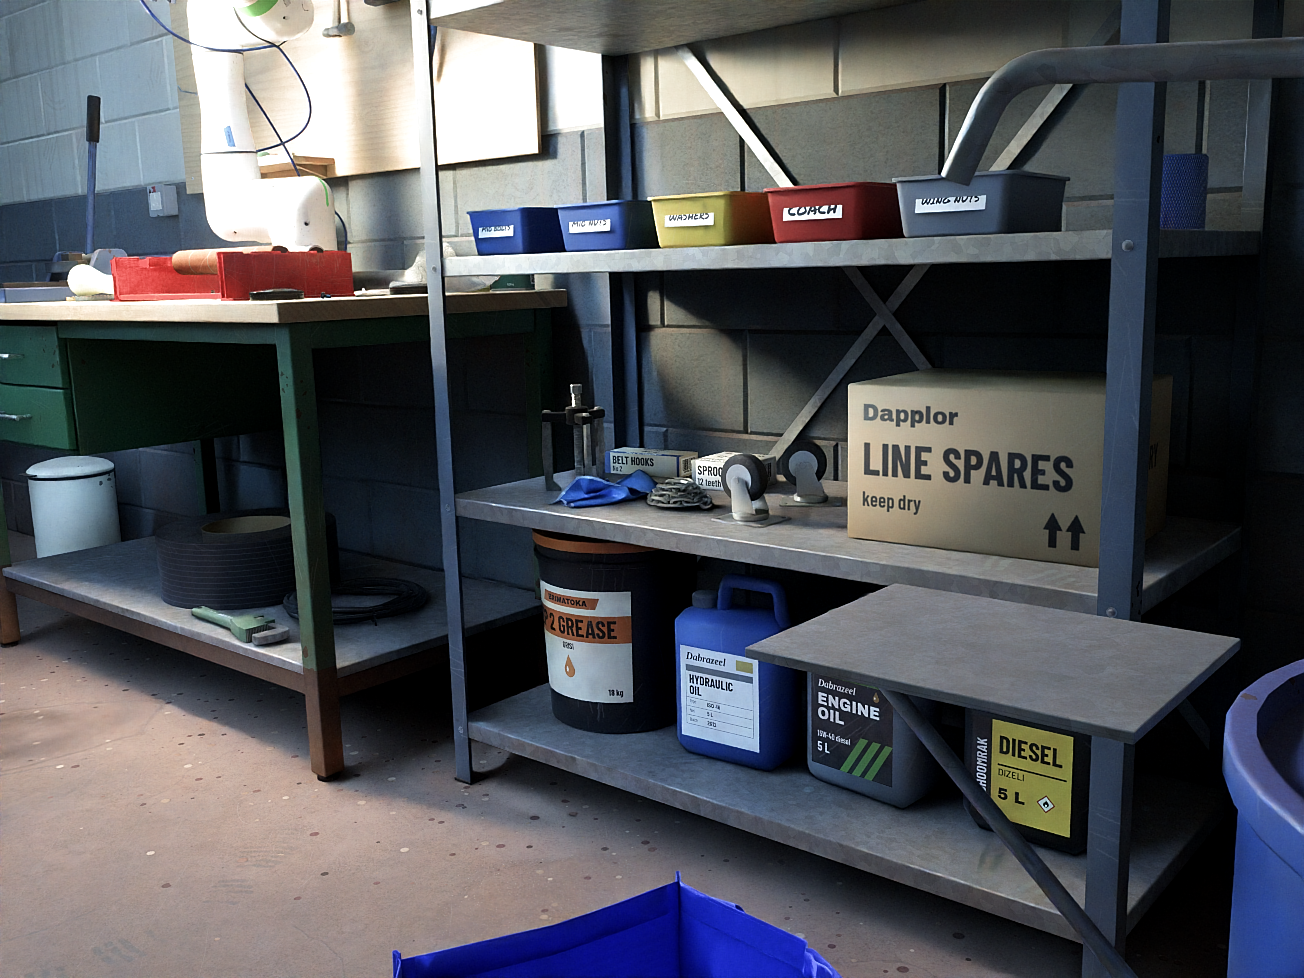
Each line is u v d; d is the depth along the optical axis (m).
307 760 2.345
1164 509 1.716
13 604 3.130
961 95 1.941
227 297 2.195
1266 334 1.712
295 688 2.291
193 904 1.814
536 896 1.810
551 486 2.157
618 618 2.064
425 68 1.993
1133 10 1.276
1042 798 1.631
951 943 1.655
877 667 0.596
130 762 2.360
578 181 2.496
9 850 2.005
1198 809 1.767
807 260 1.585
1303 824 0.421
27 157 4.067
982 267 1.964
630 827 2.026
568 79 2.470
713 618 1.948
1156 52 0.527
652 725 2.123
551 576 2.106
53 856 1.979
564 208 1.910
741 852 1.928
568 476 2.312
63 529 3.692
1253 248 1.633
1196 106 1.721
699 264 1.699
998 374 1.761
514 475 2.760
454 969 0.982
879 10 2.009
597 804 2.117
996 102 0.577
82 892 1.859
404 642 2.377
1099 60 0.542
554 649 2.142
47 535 3.701
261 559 2.644
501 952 0.996
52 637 3.215
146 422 2.835
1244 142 1.688
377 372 3.026
